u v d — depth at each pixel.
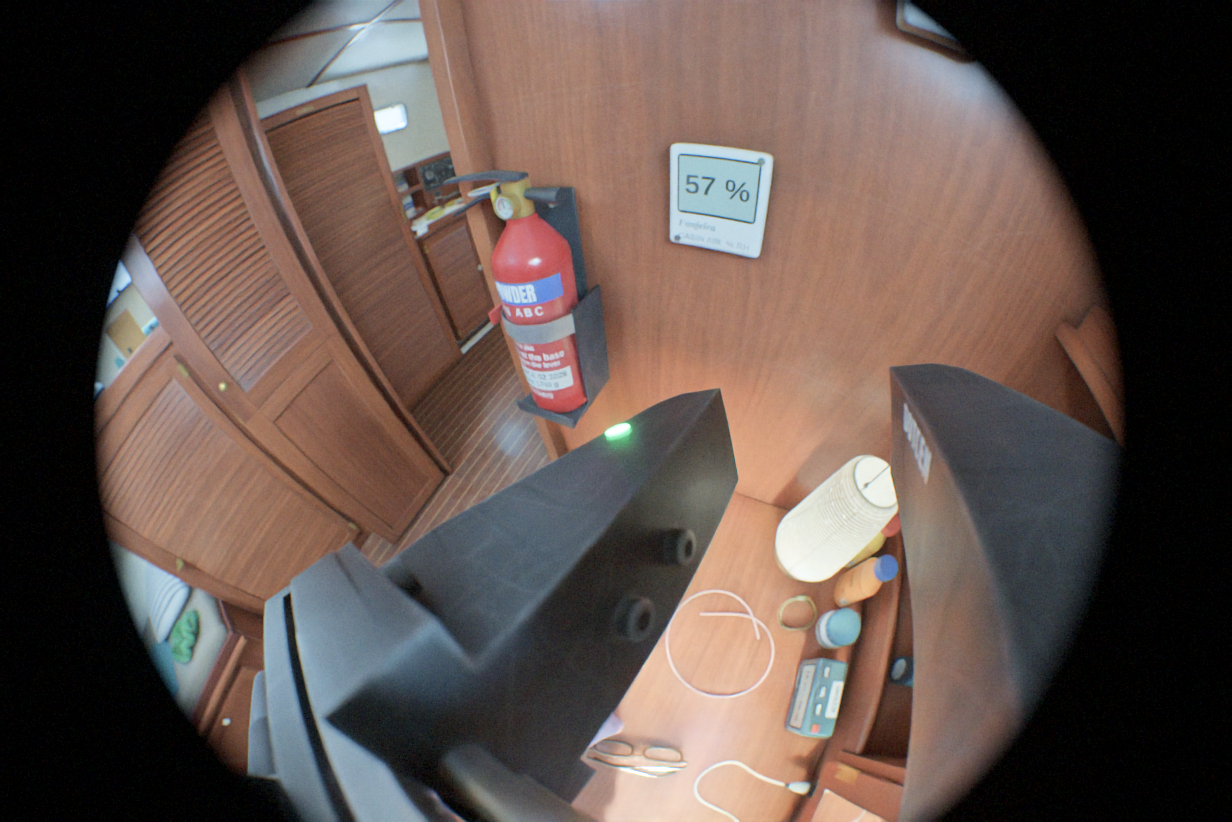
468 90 0.229
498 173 0.258
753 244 0.255
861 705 0.275
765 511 0.543
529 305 0.329
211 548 0.613
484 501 0.059
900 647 0.316
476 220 0.344
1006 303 0.157
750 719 0.337
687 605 0.460
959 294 0.185
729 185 0.224
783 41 0.123
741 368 0.383
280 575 0.905
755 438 0.456
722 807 0.254
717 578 0.482
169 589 0.472
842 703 0.317
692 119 0.206
